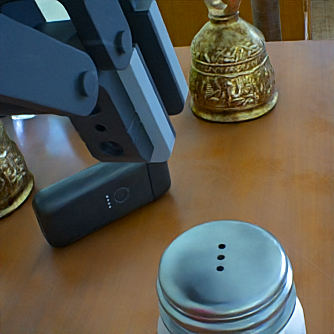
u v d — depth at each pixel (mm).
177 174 383
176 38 1346
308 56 496
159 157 156
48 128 464
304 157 376
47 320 295
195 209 351
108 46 117
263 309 149
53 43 97
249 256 158
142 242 334
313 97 437
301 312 172
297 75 470
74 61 104
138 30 143
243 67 406
